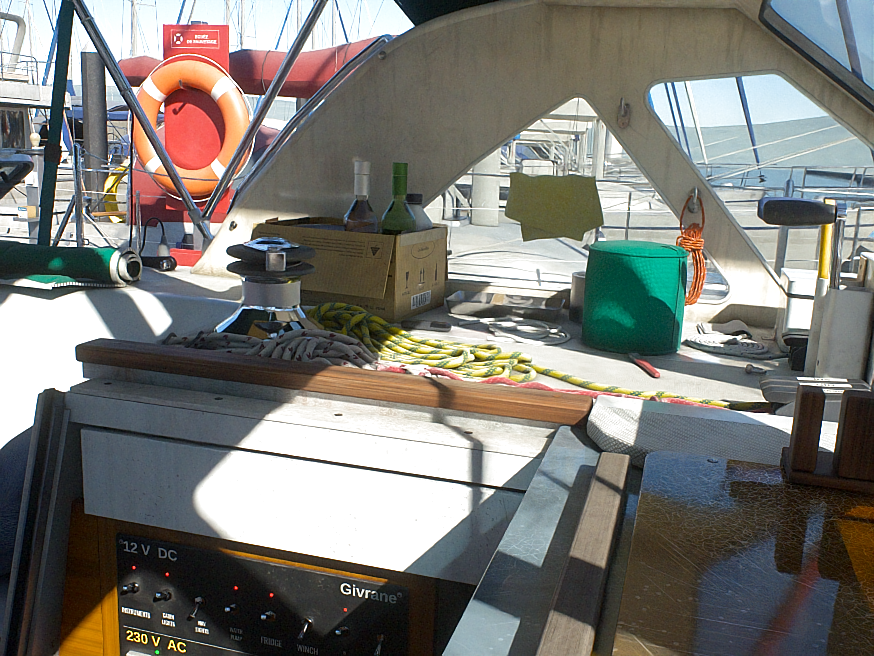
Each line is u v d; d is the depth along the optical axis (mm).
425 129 1883
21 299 1937
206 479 1110
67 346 1901
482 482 1005
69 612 1258
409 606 1098
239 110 4529
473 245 5571
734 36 1648
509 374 1281
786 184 2275
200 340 1334
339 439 1046
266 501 1091
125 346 1202
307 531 1083
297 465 1068
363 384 1089
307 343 1236
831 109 1645
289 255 1326
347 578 1108
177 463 1117
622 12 1689
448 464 1013
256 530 1103
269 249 1300
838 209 1199
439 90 1844
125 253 1983
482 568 1025
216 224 5992
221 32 4578
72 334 1903
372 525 1055
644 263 1480
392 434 1026
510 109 1816
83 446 1154
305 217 1940
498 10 1753
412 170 1925
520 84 1793
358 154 1947
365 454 1041
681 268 1502
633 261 1482
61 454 1157
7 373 1925
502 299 1913
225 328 1357
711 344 1598
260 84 6539
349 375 1106
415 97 1864
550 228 2439
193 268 2183
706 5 1629
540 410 1031
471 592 1249
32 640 1198
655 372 1365
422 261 1775
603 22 1705
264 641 1162
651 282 1485
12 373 1923
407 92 1866
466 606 1255
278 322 1350
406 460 1027
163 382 1187
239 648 1177
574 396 1058
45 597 1266
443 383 1089
